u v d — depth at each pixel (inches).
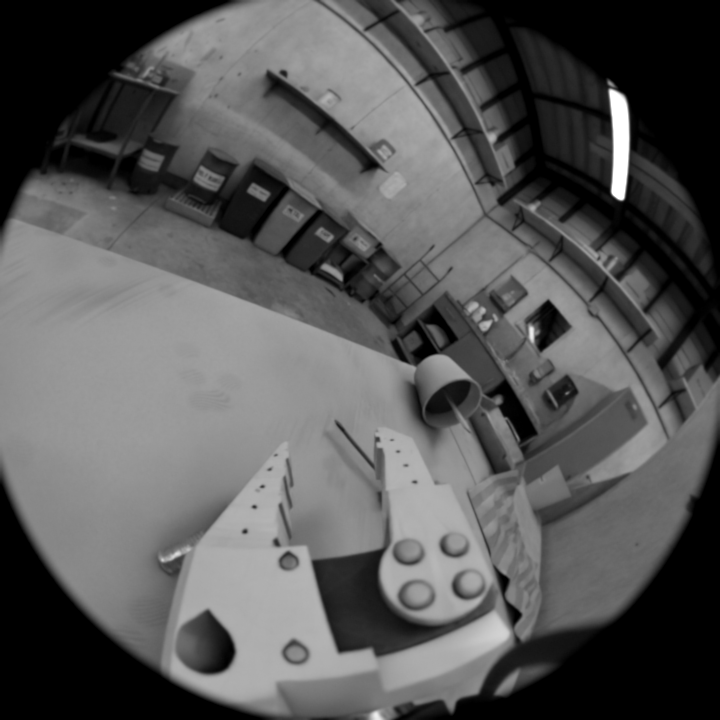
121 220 32.10
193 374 4.76
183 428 3.89
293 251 78.92
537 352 78.86
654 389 39.09
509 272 93.03
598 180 51.32
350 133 54.33
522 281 88.04
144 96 21.60
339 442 6.99
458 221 106.03
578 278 69.02
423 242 112.71
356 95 48.21
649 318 44.89
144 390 3.61
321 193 78.14
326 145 62.51
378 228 99.14
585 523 14.98
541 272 81.85
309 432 6.40
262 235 69.45
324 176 72.60
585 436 48.31
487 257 102.04
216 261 52.25
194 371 4.83
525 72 33.05
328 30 24.27
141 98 21.53
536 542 15.25
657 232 32.40
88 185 24.51
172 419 3.80
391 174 78.23
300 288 77.15
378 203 88.44
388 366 13.34
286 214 65.87
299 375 7.58
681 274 27.93
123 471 2.47
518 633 4.55
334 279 98.47
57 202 16.00
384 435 4.02
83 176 22.92
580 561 9.82
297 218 68.23
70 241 2.88
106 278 3.76
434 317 104.49
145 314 4.42
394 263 97.25
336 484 5.86
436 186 86.66
